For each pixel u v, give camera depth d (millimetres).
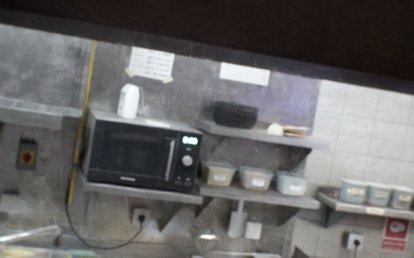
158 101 3537
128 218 3581
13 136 3394
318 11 1348
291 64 1299
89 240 3524
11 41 2956
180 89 3555
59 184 3476
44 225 3486
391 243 3947
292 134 3483
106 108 3481
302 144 3422
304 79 3704
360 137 3825
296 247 3762
